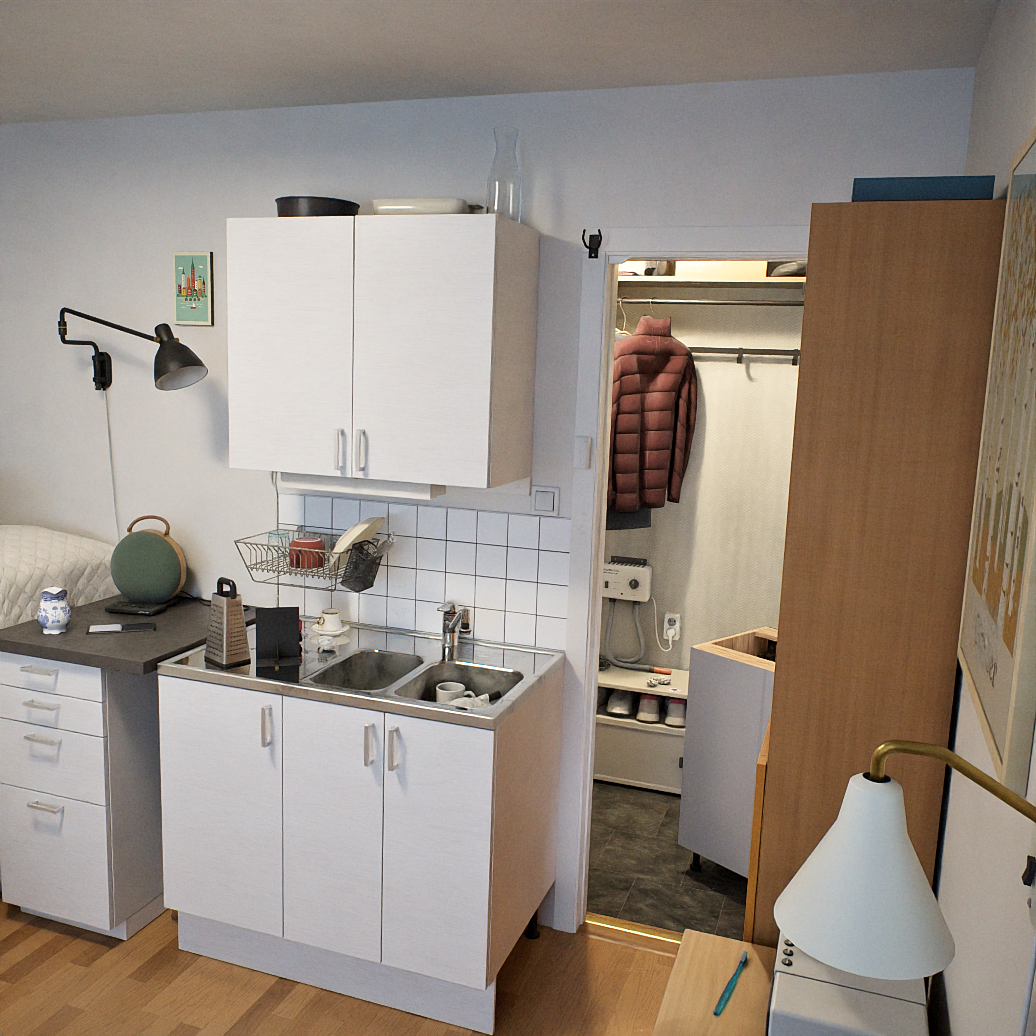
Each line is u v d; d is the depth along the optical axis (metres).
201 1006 2.624
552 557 2.871
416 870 2.485
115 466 3.368
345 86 2.714
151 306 3.228
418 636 3.029
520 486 2.860
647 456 3.897
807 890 0.861
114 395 3.328
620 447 3.770
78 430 3.400
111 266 3.259
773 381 3.973
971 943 1.234
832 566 1.600
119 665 2.653
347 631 3.056
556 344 2.786
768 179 2.535
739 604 4.146
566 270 2.746
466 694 2.725
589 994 2.732
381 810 2.495
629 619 4.318
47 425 3.443
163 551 3.123
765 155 2.530
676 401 3.963
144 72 2.648
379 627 3.097
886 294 1.516
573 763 2.940
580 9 2.060
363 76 2.611
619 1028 2.597
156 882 3.005
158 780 2.972
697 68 2.436
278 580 3.206
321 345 2.639
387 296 2.555
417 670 2.698
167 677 2.666
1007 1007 0.976
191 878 2.736
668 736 3.985
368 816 2.510
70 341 3.146
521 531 2.892
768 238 2.548
